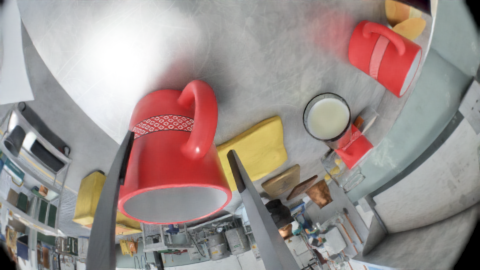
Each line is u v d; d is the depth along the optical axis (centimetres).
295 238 282.9
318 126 20.6
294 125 23.8
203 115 7.4
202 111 7.4
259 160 24.9
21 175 31.2
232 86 15.2
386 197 41.0
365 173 54.4
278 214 49.0
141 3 7.4
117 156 5.8
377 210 47.5
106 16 6.8
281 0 10.4
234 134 20.2
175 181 6.7
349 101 25.8
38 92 51.0
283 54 14.4
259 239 6.5
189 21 9.7
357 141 26.3
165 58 11.1
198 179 7.4
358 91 24.8
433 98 15.5
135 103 12.6
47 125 69.3
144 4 7.6
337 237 91.5
